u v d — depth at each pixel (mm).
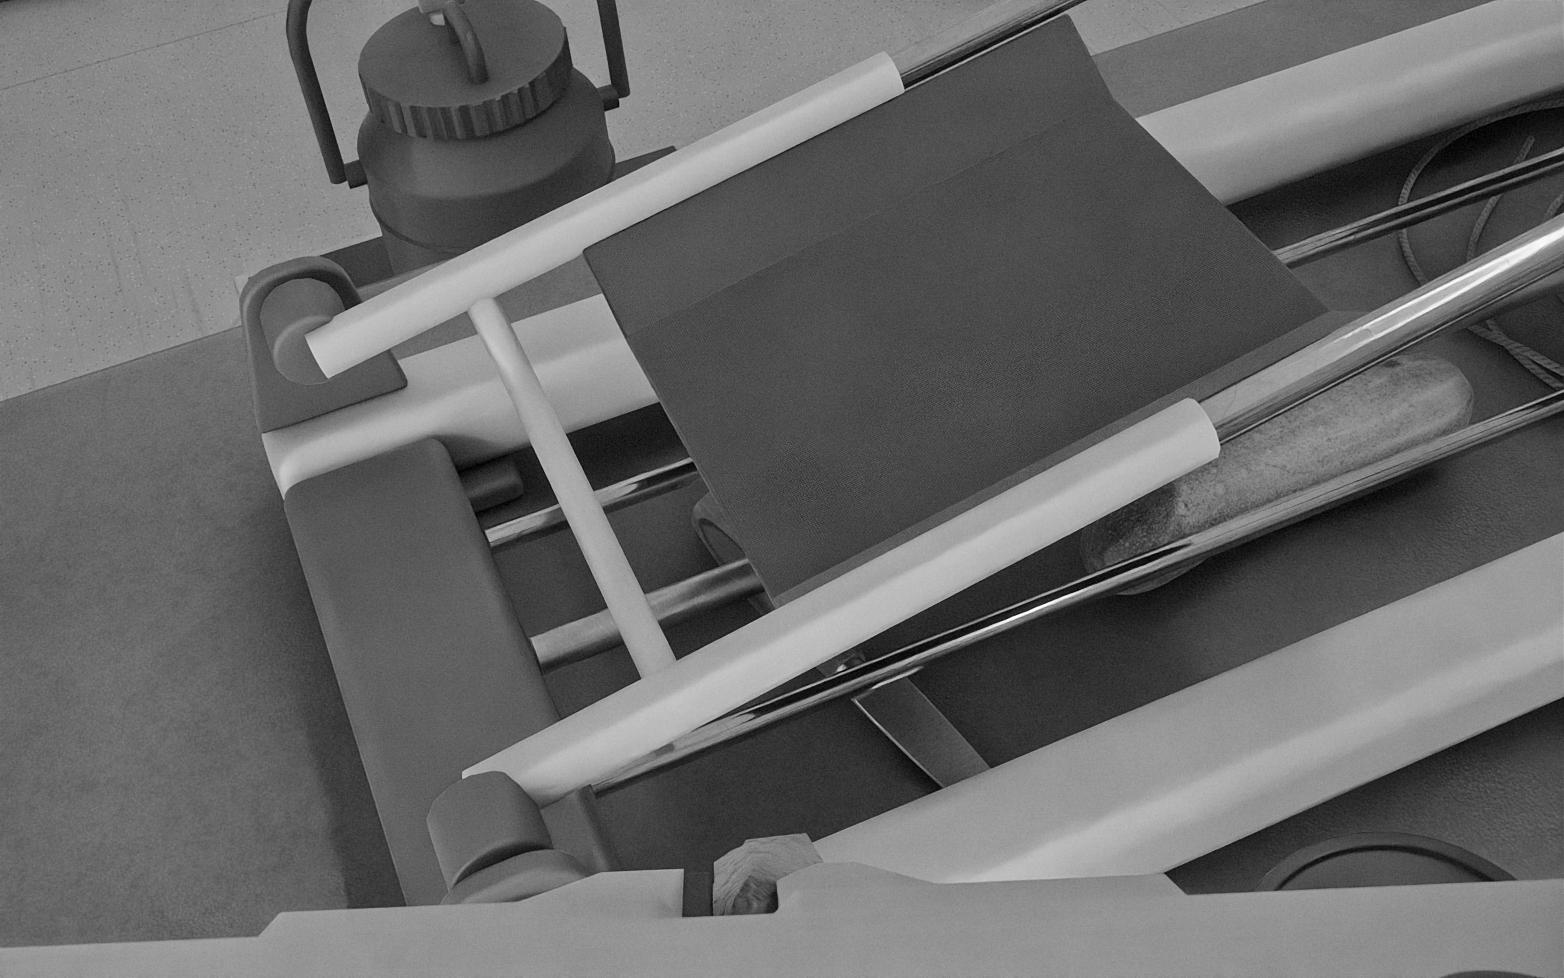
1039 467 548
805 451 583
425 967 73
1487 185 760
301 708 662
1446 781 601
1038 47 660
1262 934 74
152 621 699
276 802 633
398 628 623
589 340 713
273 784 639
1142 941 73
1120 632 655
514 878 460
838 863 126
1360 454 665
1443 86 803
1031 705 635
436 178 1194
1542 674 578
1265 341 566
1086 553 650
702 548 701
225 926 599
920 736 620
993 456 563
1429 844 429
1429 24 825
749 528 568
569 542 709
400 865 558
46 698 675
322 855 616
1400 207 753
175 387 796
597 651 625
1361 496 651
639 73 2090
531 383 645
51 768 652
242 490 746
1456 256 790
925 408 582
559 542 710
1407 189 820
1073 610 624
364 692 604
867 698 633
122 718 666
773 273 642
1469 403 680
